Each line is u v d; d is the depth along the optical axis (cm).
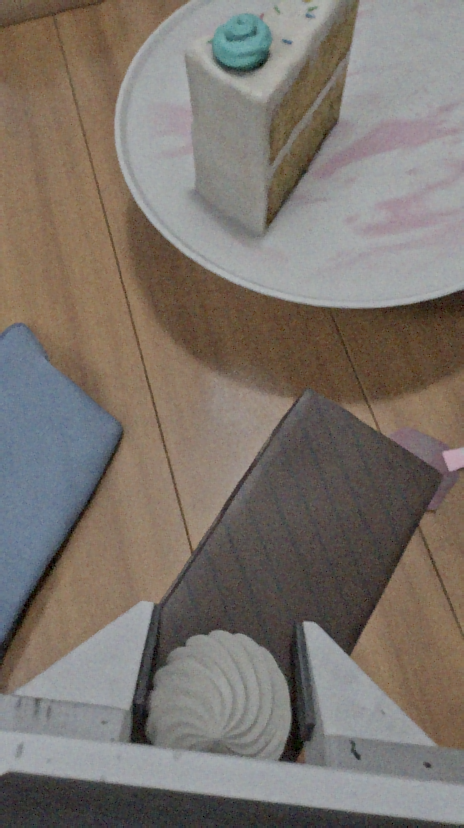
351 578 16.3
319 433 17.5
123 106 37.7
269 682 13.8
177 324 43.7
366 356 42.1
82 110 52.2
